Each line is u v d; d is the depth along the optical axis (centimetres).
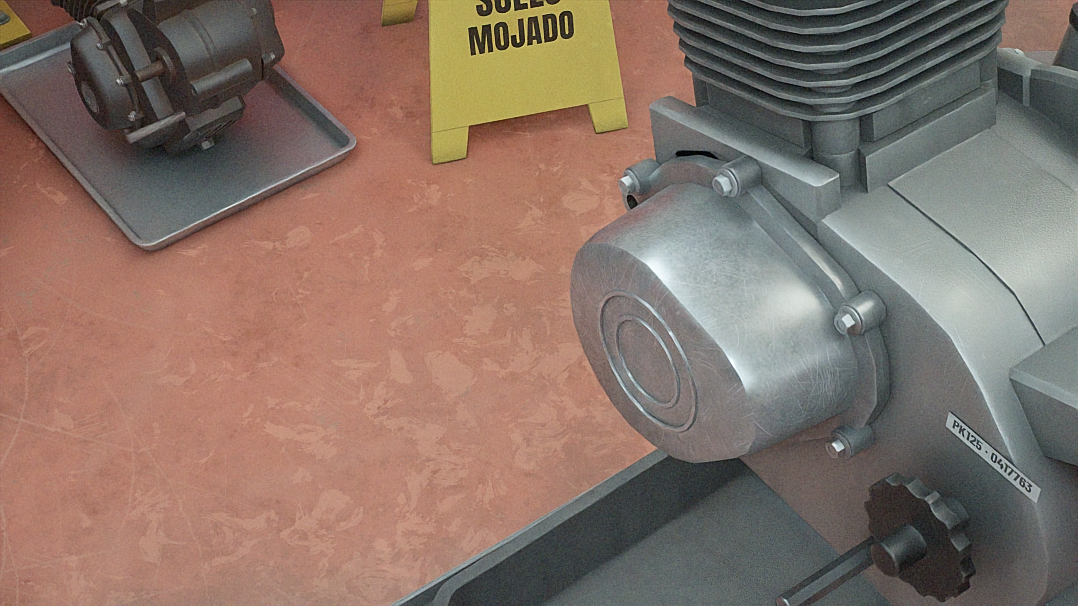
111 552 185.0
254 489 191.1
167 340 207.4
